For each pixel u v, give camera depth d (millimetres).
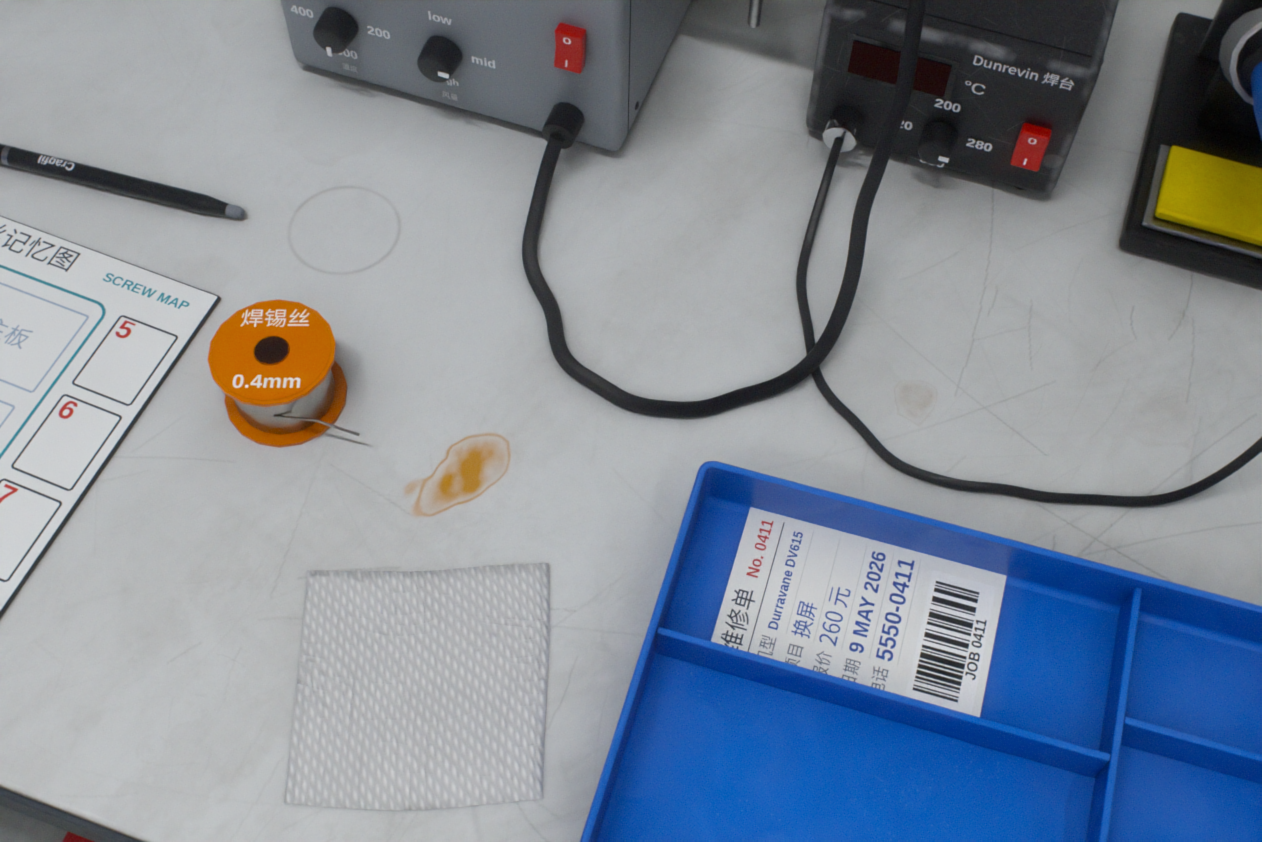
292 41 724
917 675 579
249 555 608
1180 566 611
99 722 572
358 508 620
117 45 752
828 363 659
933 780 560
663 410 639
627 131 709
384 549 610
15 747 566
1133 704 576
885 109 688
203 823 552
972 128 680
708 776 559
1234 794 558
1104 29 647
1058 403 650
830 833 549
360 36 703
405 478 627
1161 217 676
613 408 646
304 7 700
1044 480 630
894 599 595
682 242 692
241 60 748
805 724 570
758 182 711
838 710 573
